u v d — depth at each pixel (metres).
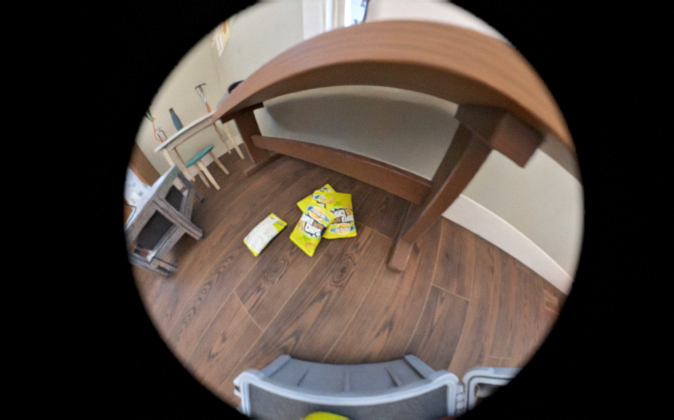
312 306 0.278
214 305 0.212
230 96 0.142
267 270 0.329
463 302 0.258
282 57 0.063
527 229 0.230
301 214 0.472
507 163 0.202
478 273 0.309
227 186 0.601
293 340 0.211
